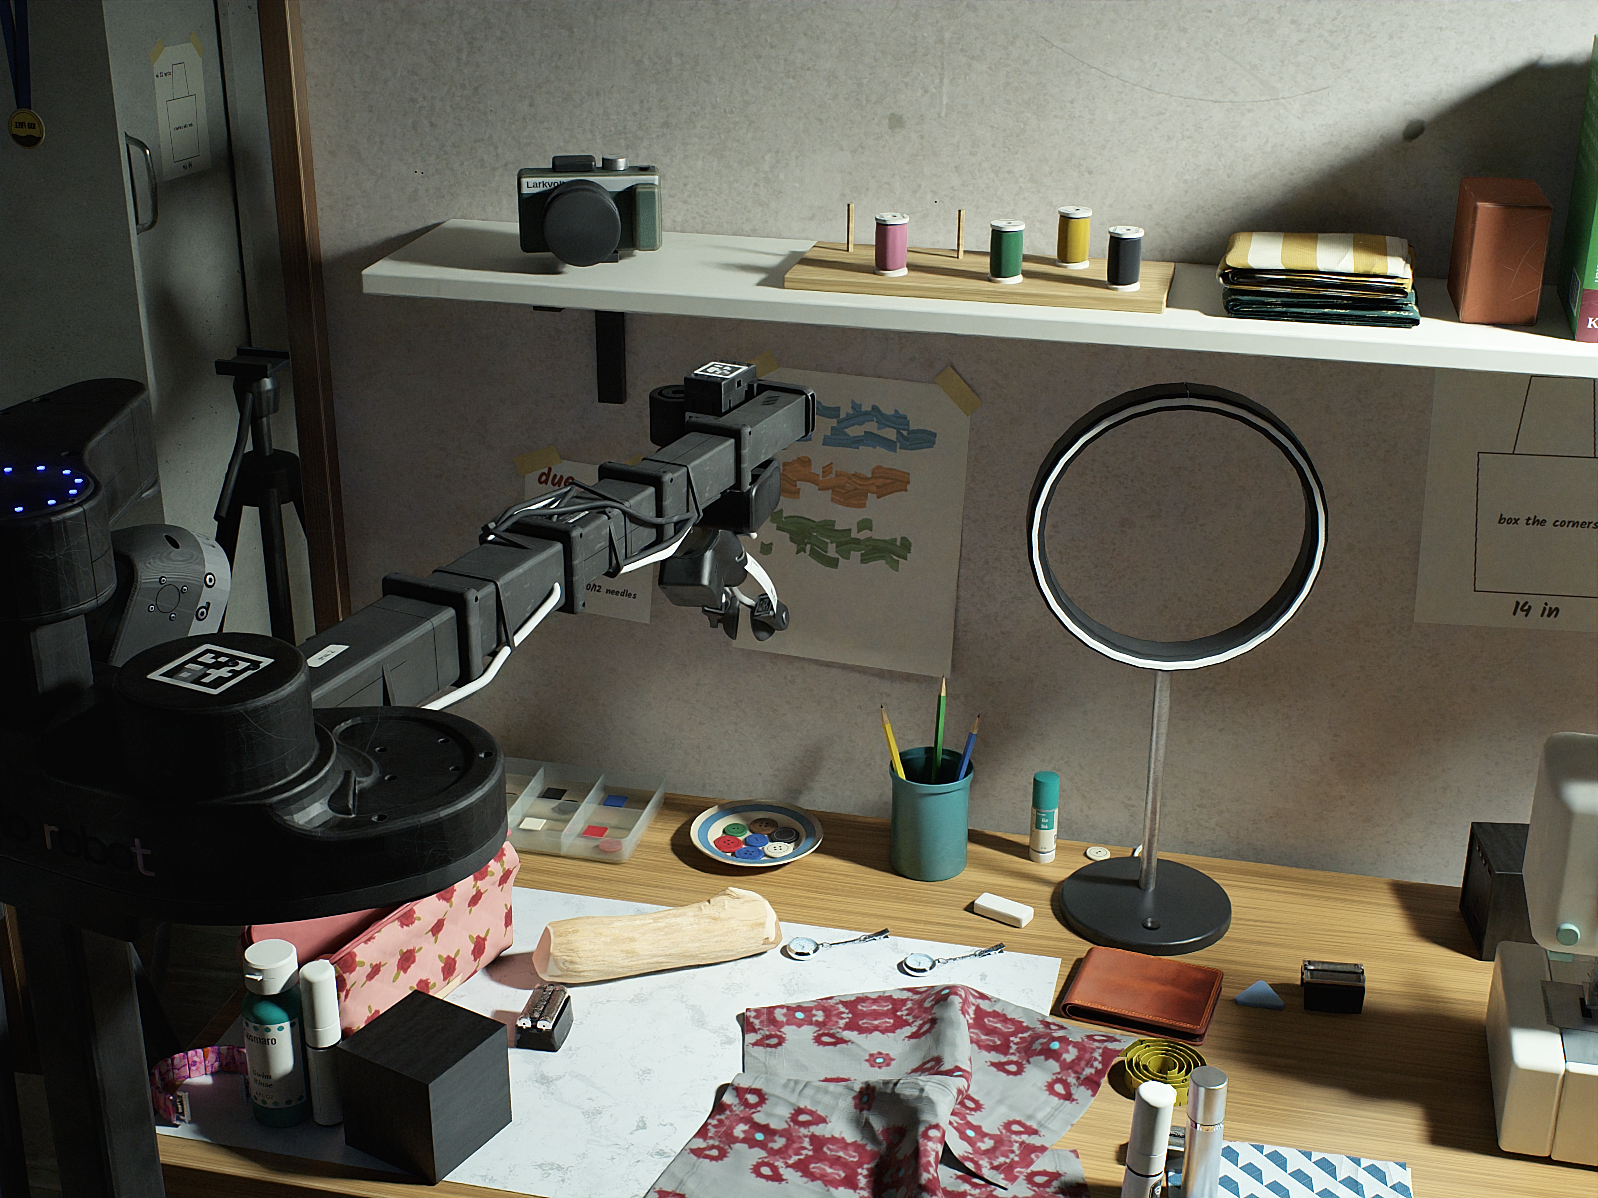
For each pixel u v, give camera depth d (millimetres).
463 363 1957
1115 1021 1695
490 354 1947
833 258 1724
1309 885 1901
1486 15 1638
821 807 2049
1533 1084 1516
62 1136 1047
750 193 1831
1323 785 1917
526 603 1223
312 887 929
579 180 1713
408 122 1879
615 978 1756
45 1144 2469
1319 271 1590
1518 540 1787
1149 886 1844
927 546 1916
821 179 1811
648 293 1674
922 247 1759
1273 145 1713
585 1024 1695
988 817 2011
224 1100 1602
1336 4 1660
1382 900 1877
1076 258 1693
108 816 920
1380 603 1839
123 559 1080
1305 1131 1574
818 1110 1580
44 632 936
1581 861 1480
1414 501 1798
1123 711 1936
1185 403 1658
